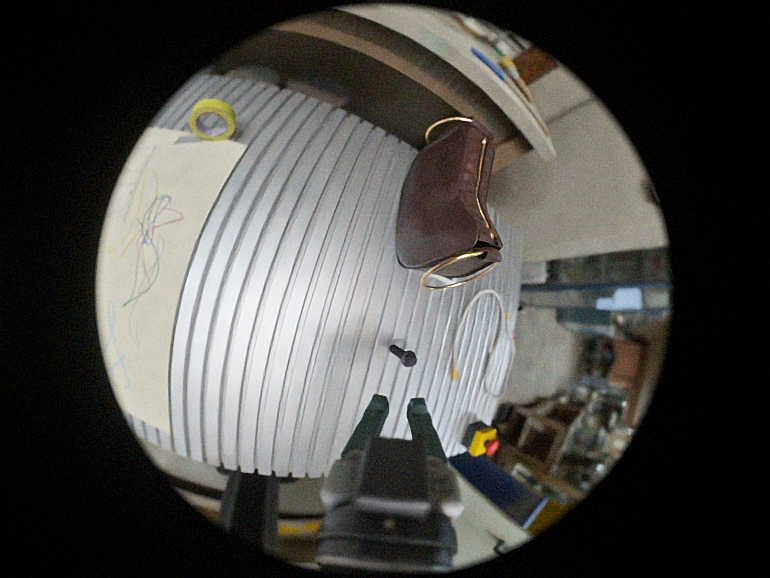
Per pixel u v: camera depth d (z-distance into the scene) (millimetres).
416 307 329
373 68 515
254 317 219
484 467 678
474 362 400
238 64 406
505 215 704
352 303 279
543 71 212
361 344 283
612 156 270
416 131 834
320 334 268
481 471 654
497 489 521
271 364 236
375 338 302
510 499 445
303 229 249
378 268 301
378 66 503
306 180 250
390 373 304
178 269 172
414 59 216
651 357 2432
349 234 291
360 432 117
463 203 179
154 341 150
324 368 257
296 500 759
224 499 293
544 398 1991
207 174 184
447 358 370
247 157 209
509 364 484
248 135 206
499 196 755
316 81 447
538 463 1150
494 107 271
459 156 187
